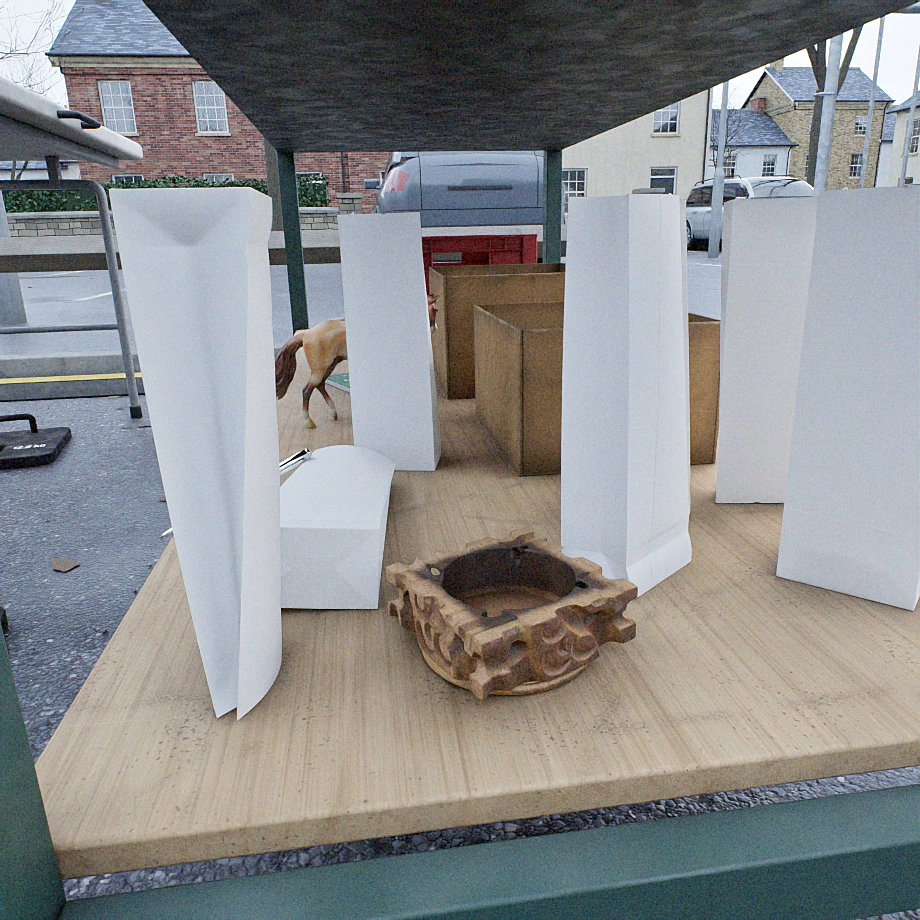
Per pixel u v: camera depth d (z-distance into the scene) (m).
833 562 0.459
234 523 0.340
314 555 0.443
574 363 0.452
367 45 0.771
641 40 0.777
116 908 0.277
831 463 0.446
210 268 0.305
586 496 0.471
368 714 0.356
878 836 0.302
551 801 0.311
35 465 1.658
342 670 0.393
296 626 0.438
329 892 0.282
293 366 0.885
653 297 0.427
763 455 0.599
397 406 0.701
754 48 0.824
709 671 0.384
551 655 0.362
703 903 0.292
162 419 0.315
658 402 0.444
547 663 0.363
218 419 0.329
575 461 0.467
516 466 0.703
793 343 0.568
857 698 0.359
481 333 0.846
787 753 0.324
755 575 0.488
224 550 0.353
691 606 0.450
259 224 0.322
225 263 0.302
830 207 0.422
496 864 0.293
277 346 2.692
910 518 0.425
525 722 0.348
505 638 0.344
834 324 0.429
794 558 0.475
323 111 1.170
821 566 0.464
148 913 0.275
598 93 1.072
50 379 2.444
